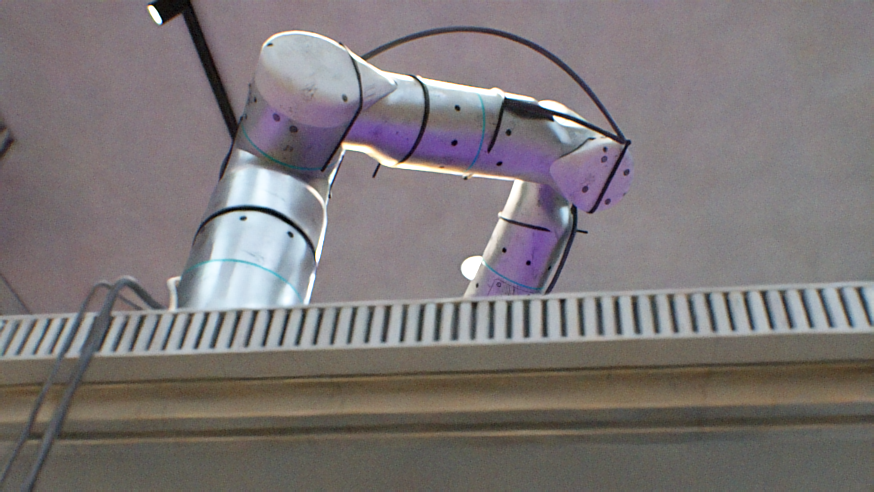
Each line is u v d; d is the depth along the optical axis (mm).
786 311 564
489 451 713
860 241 3478
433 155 979
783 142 3131
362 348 581
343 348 582
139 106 3158
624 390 581
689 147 3169
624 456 708
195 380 632
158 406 619
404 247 3638
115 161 3363
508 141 1009
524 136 1017
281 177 859
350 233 3592
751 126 3086
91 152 3335
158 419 615
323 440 625
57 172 3421
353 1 2799
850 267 3591
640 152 3198
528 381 607
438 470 740
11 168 3418
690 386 577
